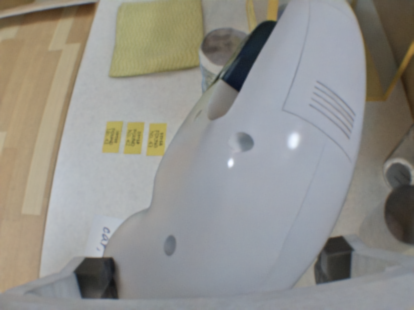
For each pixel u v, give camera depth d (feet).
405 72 1.742
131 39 1.914
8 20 6.420
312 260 0.334
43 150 4.993
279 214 0.304
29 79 5.621
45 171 4.841
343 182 0.343
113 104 1.759
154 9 2.019
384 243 1.189
